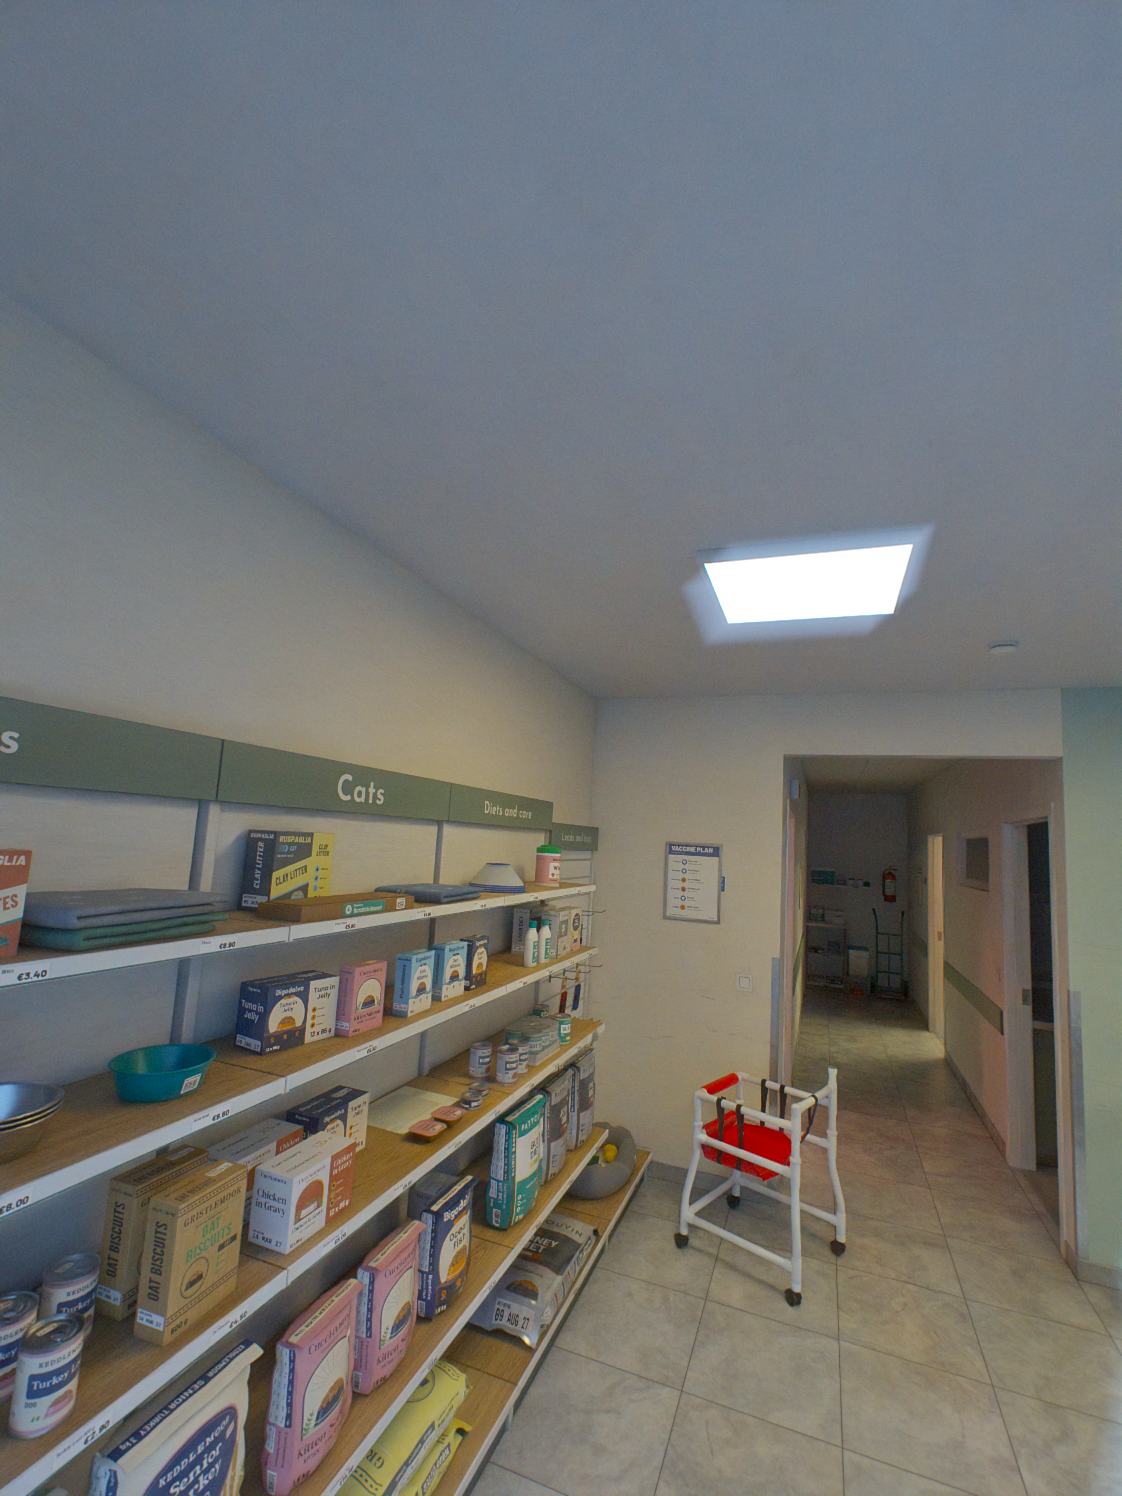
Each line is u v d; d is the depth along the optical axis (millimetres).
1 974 890
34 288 1142
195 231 1013
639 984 3859
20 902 954
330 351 1253
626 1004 3870
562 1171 2638
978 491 1599
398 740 2247
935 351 1167
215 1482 1117
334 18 736
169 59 785
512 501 1776
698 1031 3709
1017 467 1494
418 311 1144
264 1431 1326
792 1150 2814
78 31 762
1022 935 4206
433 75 786
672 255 1007
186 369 1327
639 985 3858
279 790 1664
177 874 1441
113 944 1056
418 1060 2312
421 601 2366
